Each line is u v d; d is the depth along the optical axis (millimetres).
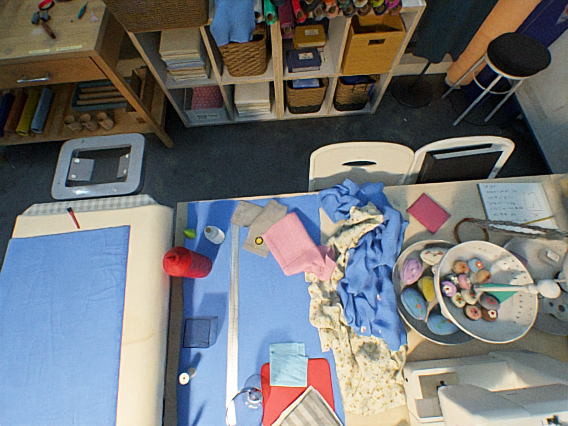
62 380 564
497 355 666
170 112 1918
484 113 1863
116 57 1227
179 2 1000
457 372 625
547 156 1535
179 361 714
